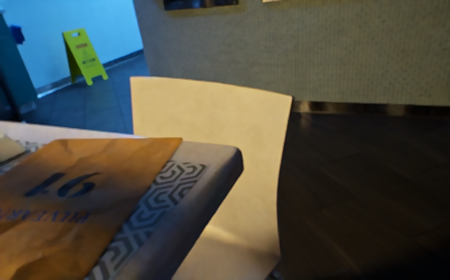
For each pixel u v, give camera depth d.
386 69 2.112
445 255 1.198
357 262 1.208
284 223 1.428
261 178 0.641
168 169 0.436
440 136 1.929
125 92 3.469
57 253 0.319
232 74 2.564
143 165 0.452
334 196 1.553
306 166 1.807
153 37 2.700
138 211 0.364
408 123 2.115
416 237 1.282
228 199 0.738
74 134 0.584
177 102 0.760
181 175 0.419
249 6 2.270
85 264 0.301
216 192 0.400
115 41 4.661
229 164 0.438
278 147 0.598
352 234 1.331
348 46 2.137
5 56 2.950
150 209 0.364
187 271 0.692
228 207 0.749
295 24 2.204
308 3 2.114
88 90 3.692
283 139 0.588
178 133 0.775
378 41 2.056
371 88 2.202
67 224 0.357
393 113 2.218
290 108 0.571
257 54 2.406
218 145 0.483
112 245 0.321
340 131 2.126
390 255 1.220
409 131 2.022
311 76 2.323
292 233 1.371
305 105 2.438
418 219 1.365
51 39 3.782
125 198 0.387
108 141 0.538
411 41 1.987
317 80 2.319
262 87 2.512
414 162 1.727
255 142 0.638
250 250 0.735
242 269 0.684
